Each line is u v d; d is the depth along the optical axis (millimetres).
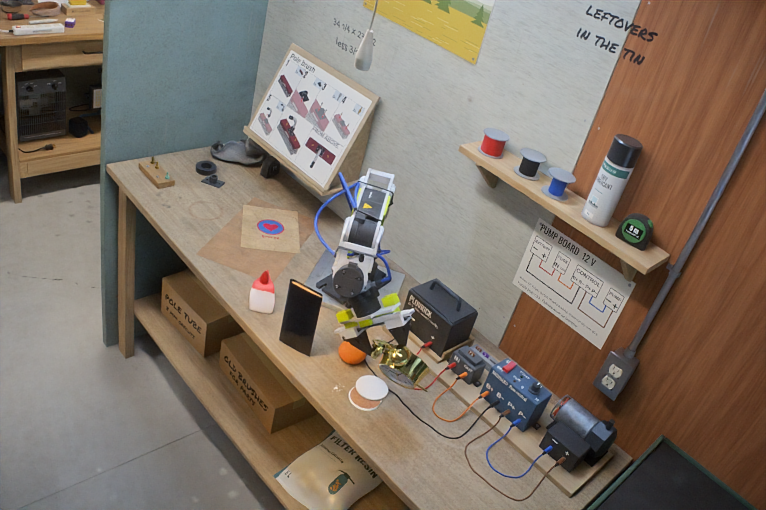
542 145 1624
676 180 1397
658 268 1475
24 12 3047
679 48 1322
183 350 2410
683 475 1458
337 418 1517
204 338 2356
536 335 1775
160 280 2647
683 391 1494
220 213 2090
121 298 2469
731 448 1433
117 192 2276
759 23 1195
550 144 1607
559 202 1523
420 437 1528
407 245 2055
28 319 2640
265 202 2205
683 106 1346
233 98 2409
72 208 3343
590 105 1504
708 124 1317
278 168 2364
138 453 2265
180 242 1916
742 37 1224
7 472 2056
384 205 1476
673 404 1521
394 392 1625
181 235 1945
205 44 2199
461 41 1720
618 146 1380
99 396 2423
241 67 2356
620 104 1450
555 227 1654
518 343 1827
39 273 2883
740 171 1291
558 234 1649
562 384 1749
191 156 2343
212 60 2254
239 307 1749
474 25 1678
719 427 1445
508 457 1538
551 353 1752
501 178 1589
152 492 2153
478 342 1870
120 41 1978
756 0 1188
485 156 1636
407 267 2079
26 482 2047
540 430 1615
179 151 2370
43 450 2164
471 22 1682
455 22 1718
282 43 2268
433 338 1743
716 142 1314
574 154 1566
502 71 1656
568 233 1630
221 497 2209
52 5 3145
